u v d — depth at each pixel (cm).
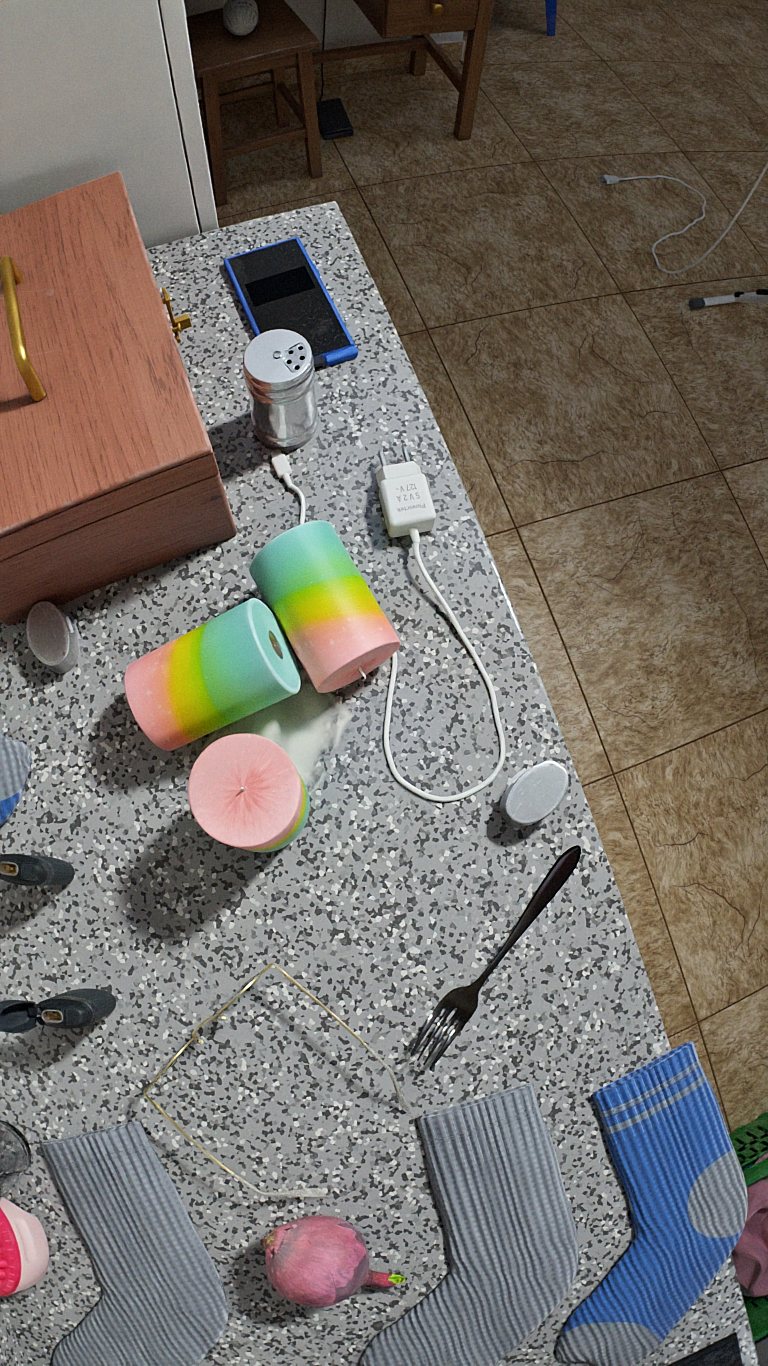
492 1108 48.5
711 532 162.4
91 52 45.3
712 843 144.7
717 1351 43.1
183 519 53.8
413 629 58.6
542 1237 45.9
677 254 184.8
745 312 180.9
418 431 63.1
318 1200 47.2
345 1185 47.6
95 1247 44.0
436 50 180.7
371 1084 49.8
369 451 62.3
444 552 60.3
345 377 64.1
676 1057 49.9
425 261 178.1
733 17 232.5
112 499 47.4
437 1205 47.1
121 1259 43.7
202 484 50.5
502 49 208.6
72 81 47.2
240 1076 49.5
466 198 185.3
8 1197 45.2
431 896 53.6
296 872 53.6
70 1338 41.4
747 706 152.4
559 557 158.6
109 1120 47.8
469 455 163.8
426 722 56.8
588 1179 48.3
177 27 46.2
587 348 173.5
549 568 157.9
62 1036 49.3
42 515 45.5
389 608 58.9
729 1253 45.7
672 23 224.5
